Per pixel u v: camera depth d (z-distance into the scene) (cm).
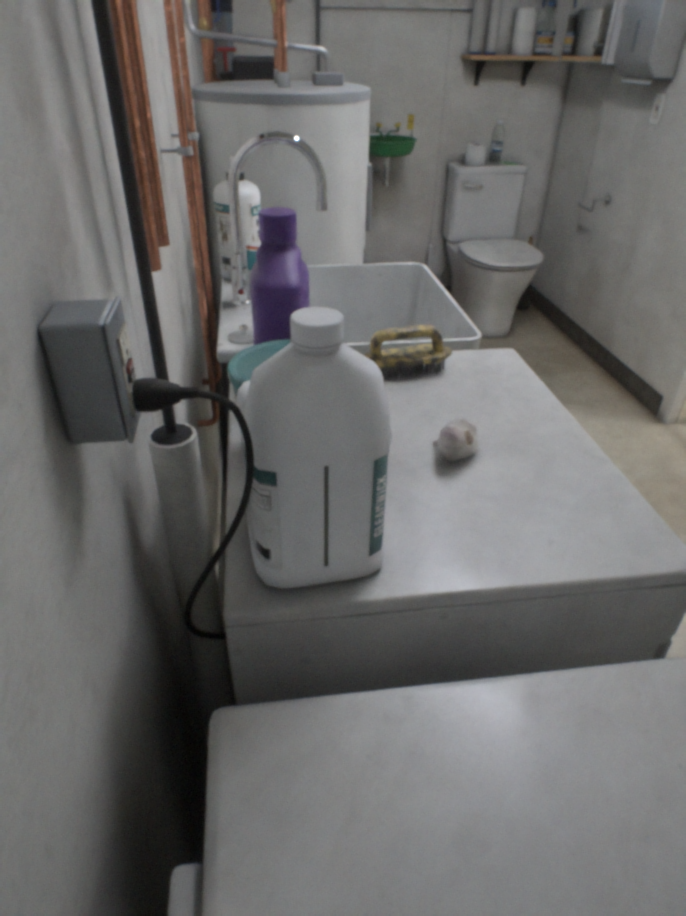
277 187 164.7
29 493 41.5
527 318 369.0
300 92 153.5
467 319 137.6
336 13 299.3
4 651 36.2
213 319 157.3
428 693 59.9
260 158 161.0
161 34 128.0
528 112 335.3
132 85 59.0
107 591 59.2
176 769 89.7
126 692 63.9
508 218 348.4
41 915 38.8
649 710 58.6
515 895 45.8
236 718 57.5
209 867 47.3
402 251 369.6
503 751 55.1
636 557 71.7
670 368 262.1
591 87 307.2
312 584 66.7
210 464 175.6
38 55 49.2
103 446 61.3
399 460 87.7
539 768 53.8
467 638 71.2
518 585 67.9
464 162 336.8
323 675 71.7
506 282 317.5
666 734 56.6
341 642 68.7
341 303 175.2
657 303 267.7
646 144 267.9
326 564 65.7
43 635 42.3
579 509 78.9
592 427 265.4
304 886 46.1
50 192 50.0
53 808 42.0
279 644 67.6
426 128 333.3
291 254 91.3
